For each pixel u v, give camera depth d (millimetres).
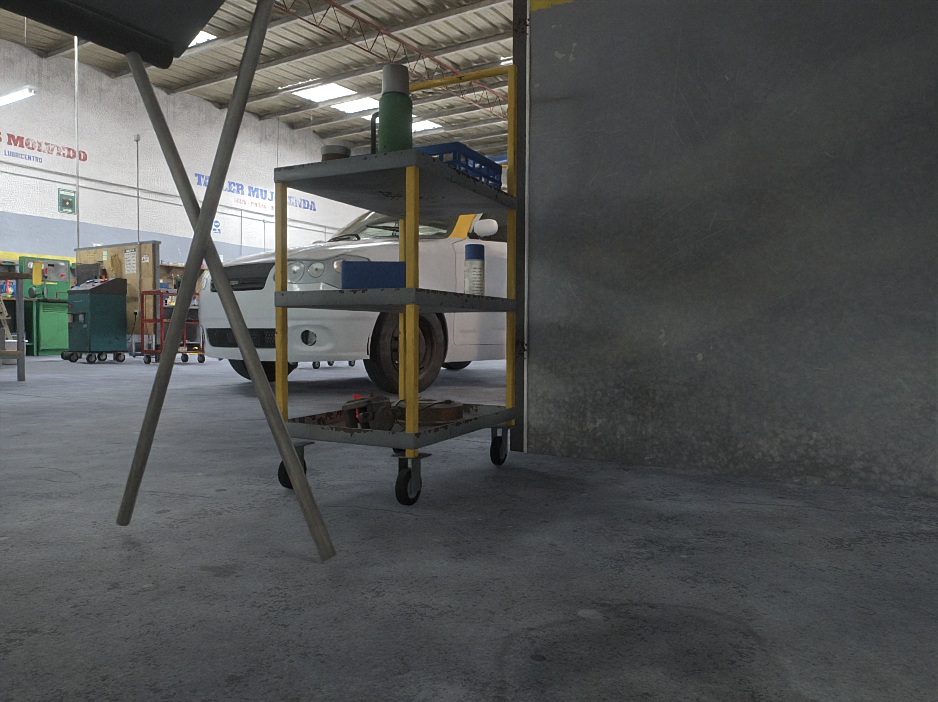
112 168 11720
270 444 2420
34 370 6637
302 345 4001
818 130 1808
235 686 778
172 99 12715
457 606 1007
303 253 4110
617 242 2100
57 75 10889
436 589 1072
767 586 1092
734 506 1591
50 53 10709
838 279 1792
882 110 1732
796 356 1848
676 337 2014
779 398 1872
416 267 1544
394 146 1707
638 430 2080
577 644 886
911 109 1700
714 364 1959
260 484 1794
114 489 1730
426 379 4397
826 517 1500
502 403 3825
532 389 2263
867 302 1759
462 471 1972
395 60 11408
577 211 2166
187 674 804
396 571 1151
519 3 2261
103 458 2144
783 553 1255
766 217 1879
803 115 1826
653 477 1903
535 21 2227
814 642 895
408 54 11202
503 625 942
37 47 10566
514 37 2273
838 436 1800
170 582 1096
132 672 808
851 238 1774
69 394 4228
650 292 2051
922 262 1696
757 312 1897
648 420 2063
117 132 11786
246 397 4094
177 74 11915
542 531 1385
